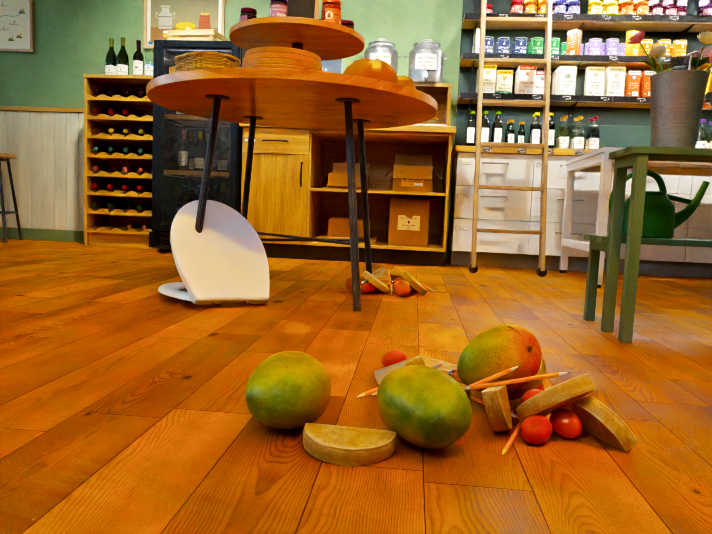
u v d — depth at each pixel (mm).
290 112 2379
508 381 1005
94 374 1180
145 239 4290
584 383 921
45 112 4577
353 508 696
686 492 774
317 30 2100
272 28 2099
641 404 1139
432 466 820
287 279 2848
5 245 4060
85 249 4017
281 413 868
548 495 749
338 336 1627
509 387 1043
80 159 4584
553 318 2069
